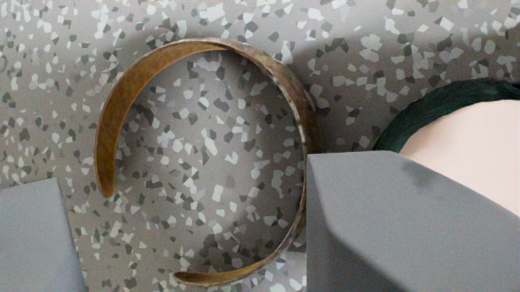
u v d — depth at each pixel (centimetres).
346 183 7.7
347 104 15.1
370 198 7.3
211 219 16.3
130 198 17.0
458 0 14.3
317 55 15.3
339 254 6.5
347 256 6.3
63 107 17.7
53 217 7.2
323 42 15.3
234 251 16.1
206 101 16.3
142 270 16.9
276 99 15.7
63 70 17.6
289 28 15.5
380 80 14.9
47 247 6.5
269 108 15.7
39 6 17.9
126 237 17.1
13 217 7.3
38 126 18.0
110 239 17.2
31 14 18.0
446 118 11.6
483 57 14.1
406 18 14.6
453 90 11.5
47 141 17.9
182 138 16.5
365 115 15.0
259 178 15.8
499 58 14.0
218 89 16.1
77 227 17.6
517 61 13.9
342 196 7.4
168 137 16.6
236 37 16.0
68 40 17.6
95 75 17.3
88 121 17.4
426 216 6.7
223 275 15.8
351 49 15.1
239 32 16.0
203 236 16.3
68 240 6.6
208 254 16.3
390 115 14.8
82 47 17.4
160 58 16.0
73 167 17.6
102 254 17.3
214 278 15.8
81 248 17.5
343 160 8.5
